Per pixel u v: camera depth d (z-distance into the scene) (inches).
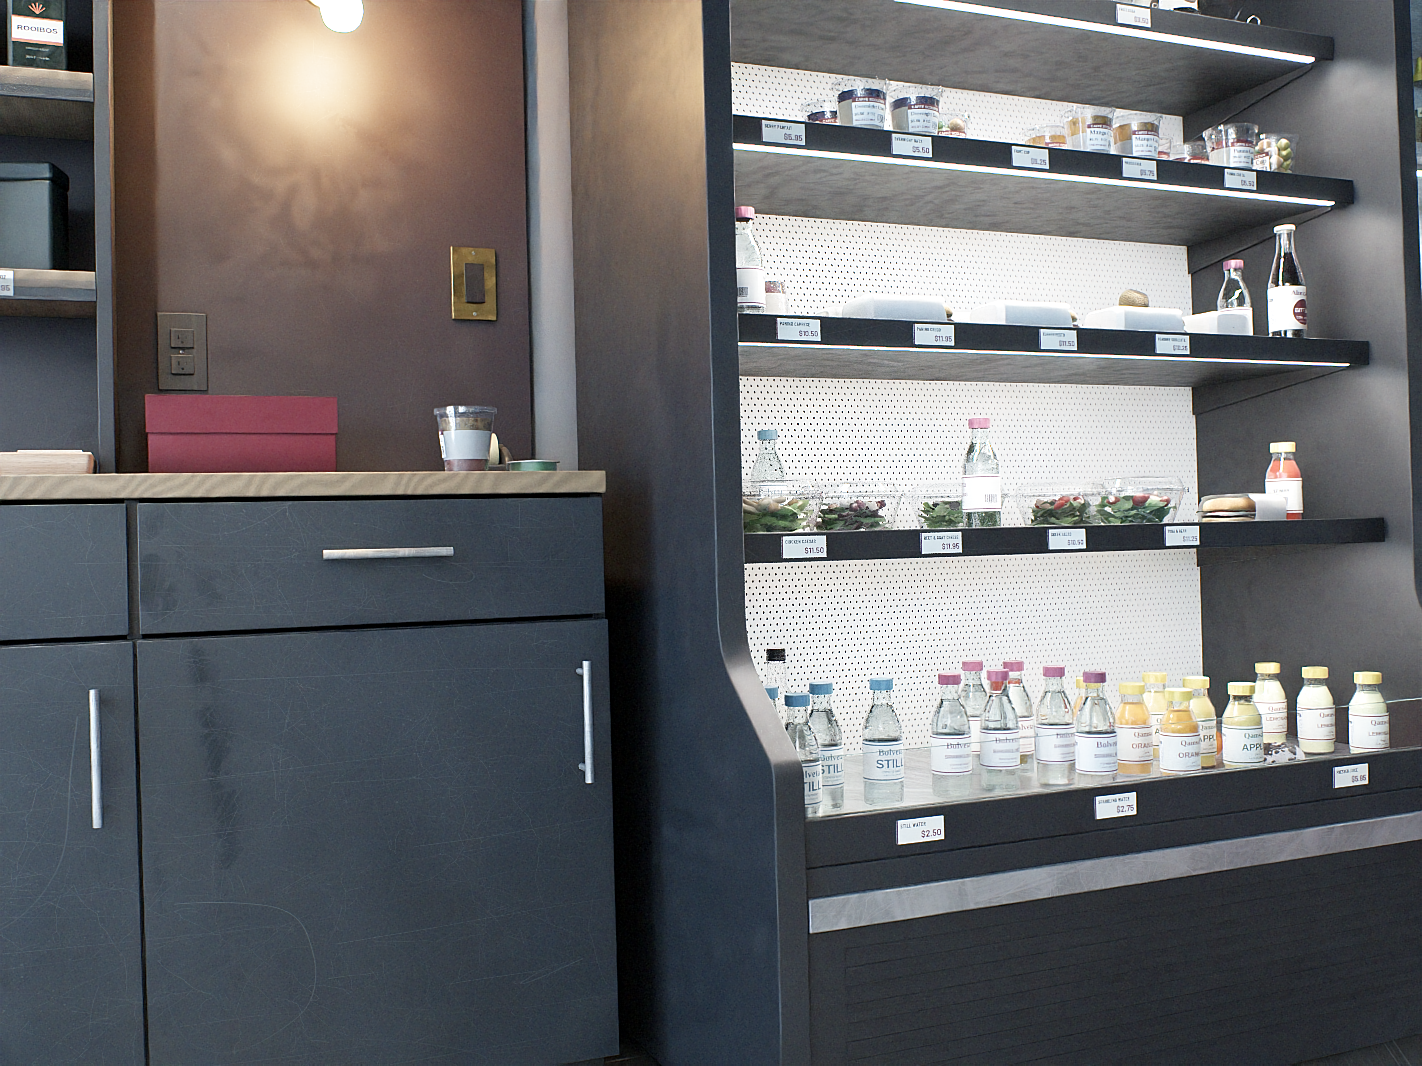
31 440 76.60
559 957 72.15
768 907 62.35
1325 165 90.97
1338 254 90.17
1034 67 91.22
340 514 68.32
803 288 90.69
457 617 70.45
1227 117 98.70
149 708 64.78
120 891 64.13
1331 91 90.32
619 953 82.56
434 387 85.30
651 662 76.20
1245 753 78.72
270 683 66.89
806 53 87.61
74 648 63.58
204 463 70.99
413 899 69.32
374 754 68.73
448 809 70.09
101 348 69.56
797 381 90.40
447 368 85.63
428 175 85.38
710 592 68.01
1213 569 101.59
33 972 62.64
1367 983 75.56
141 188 79.02
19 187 70.39
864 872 63.67
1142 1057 69.51
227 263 80.76
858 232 92.34
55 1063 62.90
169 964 64.88
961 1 78.83
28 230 70.43
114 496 64.26
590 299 85.20
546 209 88.81
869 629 92.10
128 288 78.67
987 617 95.66
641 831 78.35
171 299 79.55
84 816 63.60
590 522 73.24
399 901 69.06
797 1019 61.80
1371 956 75.70
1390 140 86.09
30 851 62.70
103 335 69.60
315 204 82.75
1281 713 89.88
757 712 64.41
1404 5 85.94
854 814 63.64
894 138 75.54
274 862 66.80
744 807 64.65
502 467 80.47
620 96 79.17
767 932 62.50
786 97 91.57
